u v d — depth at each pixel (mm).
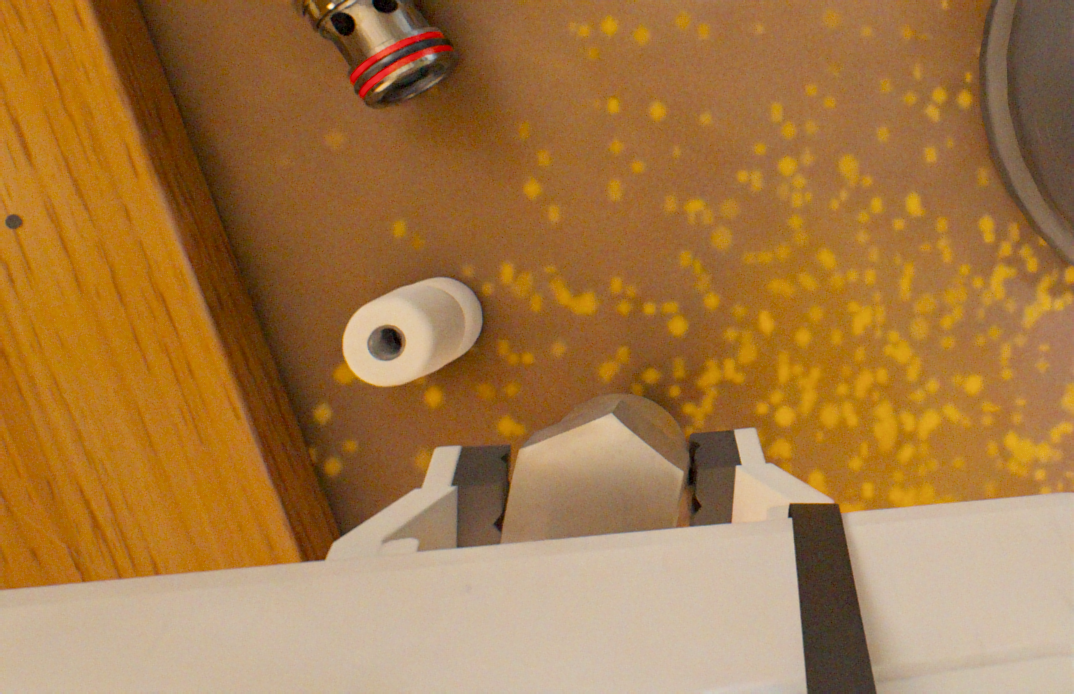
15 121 206
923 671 137
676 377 239
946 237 250
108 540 204
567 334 236
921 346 248
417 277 233
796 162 246
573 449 179
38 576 202
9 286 204
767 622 141
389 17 213
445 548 178
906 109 250
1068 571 160
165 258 208
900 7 252
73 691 117
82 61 208
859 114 249
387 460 229
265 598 134
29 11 207
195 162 225
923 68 252
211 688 119
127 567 204
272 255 229
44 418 203
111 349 206
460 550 150
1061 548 166
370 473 229
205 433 207
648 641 135
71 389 204
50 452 203
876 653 137
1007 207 253
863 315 246
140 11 226
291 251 229
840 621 134
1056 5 216
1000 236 252
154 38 228
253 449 209
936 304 249
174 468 206
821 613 136
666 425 200
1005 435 249
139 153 209
